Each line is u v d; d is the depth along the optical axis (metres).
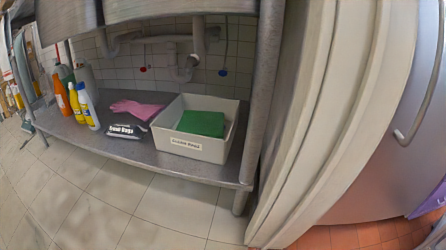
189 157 0.527
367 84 0.134
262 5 0.219
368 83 0.132
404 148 0.201
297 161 0.230
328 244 0.450
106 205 0.580
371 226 0.453
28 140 0.843
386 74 0.127
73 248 0.386
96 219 0.518
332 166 0.206
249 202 0.639
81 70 0.663
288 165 0.245
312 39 0.160
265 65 0.267
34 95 0.938
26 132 0.923
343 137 0.179
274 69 0.271
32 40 0.877
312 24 0.156
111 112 0.751
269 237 0.410
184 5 0.252
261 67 0.273
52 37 0.328
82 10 0.279
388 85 0.132
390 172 0.242
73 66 0.950
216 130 0.553
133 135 0.564
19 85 0.521
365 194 0.295
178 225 0.553
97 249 0.418
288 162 0.241
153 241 0.491
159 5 0.258
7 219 0.306
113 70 0.965
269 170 0.442
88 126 0.636
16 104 0.860
